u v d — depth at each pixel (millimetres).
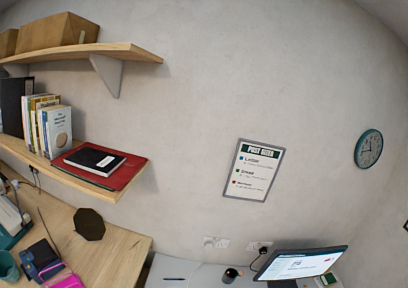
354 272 695
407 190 536
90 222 727
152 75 592
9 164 803
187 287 720
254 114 629
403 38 403
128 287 522
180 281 753
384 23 419
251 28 525
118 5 488
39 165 409
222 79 592
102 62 443
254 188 720
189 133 661
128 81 600
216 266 906
